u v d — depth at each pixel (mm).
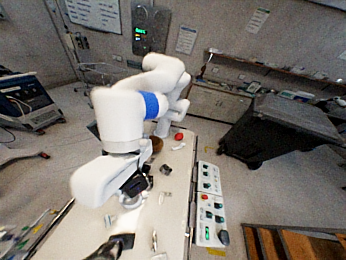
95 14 1913
